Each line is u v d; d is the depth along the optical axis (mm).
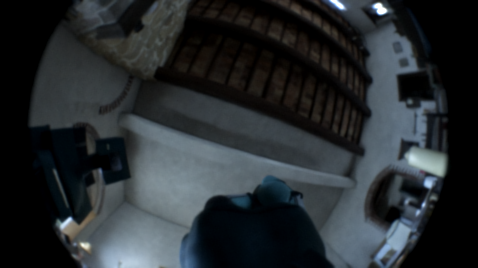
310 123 2895
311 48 3168
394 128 2197
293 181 3372
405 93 2660
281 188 84
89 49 702
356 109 3615
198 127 2905
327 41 3028
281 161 3259
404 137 1705
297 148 3302
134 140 2676
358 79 3586
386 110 2625
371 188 2573
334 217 3566
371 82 3379
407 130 1596
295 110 3192
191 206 3011
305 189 3472
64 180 52
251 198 108
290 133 3237
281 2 2914
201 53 2764
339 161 3625
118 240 1302
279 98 3119
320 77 3063
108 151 220
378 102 3038
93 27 369
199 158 2958
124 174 257
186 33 2645
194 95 2837
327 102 3356
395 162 1912
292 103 3178
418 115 1091
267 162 2650
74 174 85
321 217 3773
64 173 58
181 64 2716
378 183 2403
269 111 2720
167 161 2849
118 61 1284
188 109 2842
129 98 2321
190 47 2706
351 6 2358
